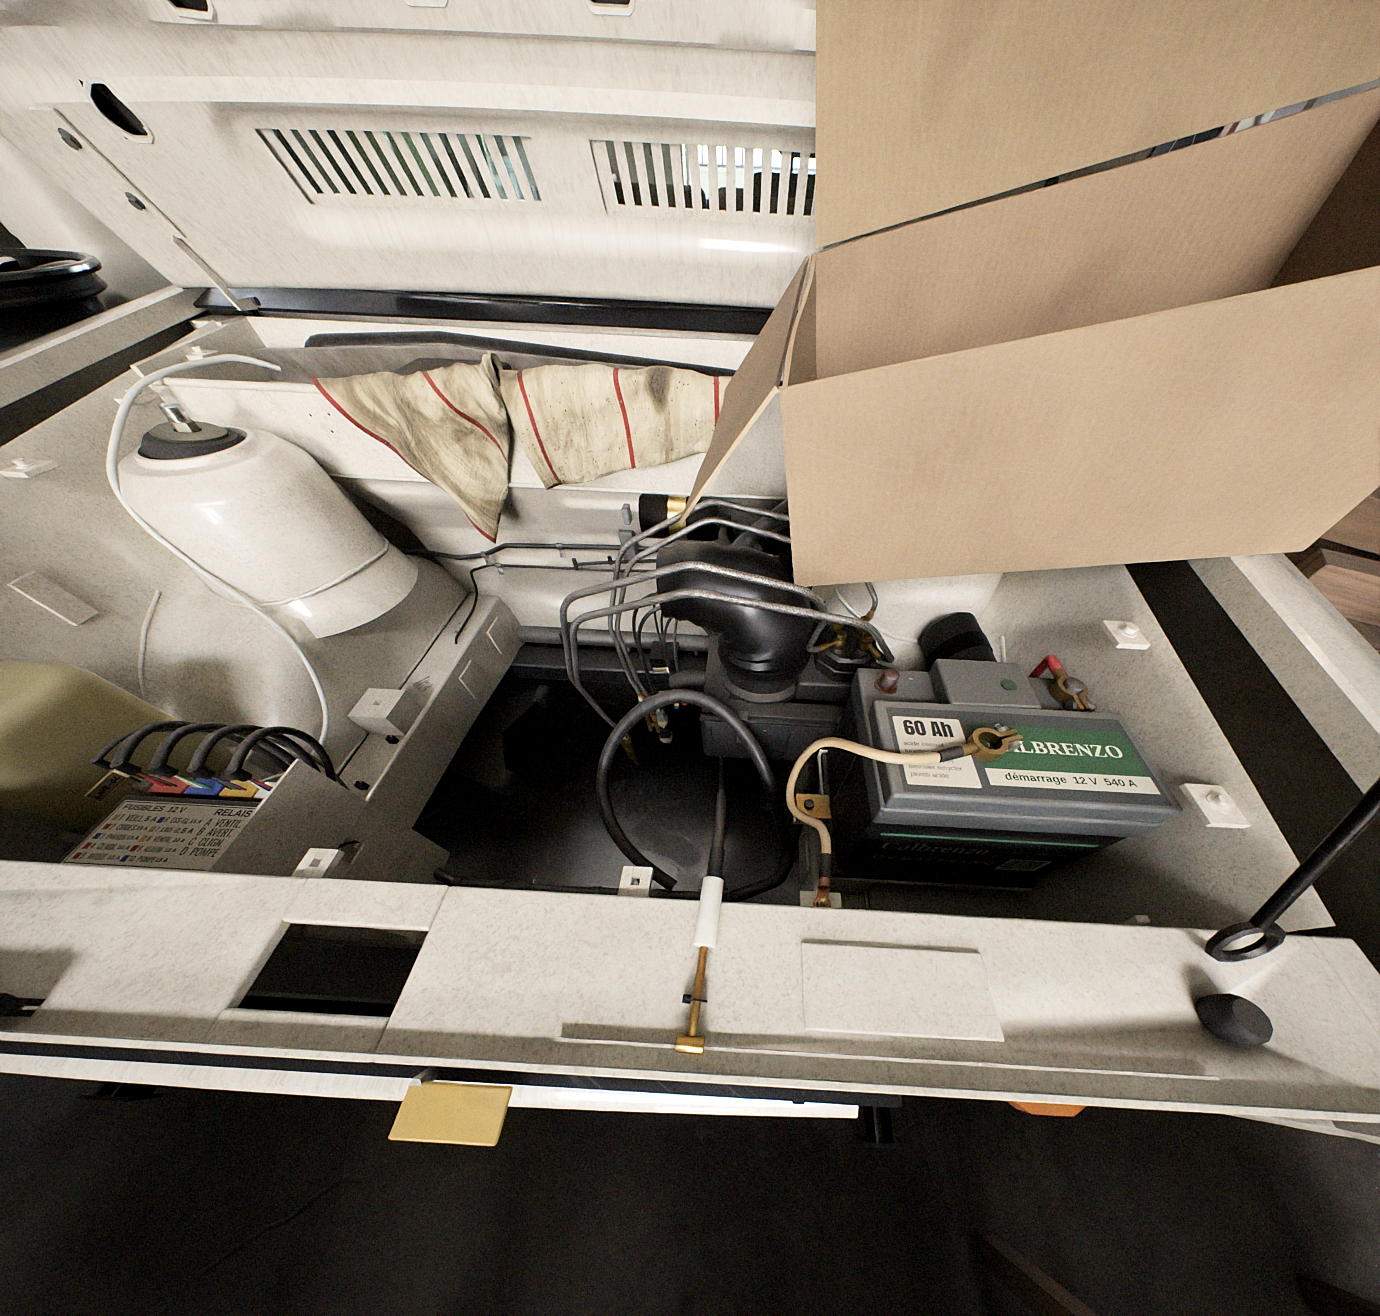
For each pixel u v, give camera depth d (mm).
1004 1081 215
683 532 482
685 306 616
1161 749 343
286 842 376
